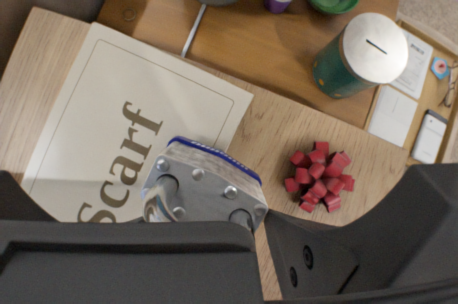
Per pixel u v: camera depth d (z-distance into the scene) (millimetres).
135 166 195
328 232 75
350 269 61
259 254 260
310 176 240
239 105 199
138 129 195
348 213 265
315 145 256
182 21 384
